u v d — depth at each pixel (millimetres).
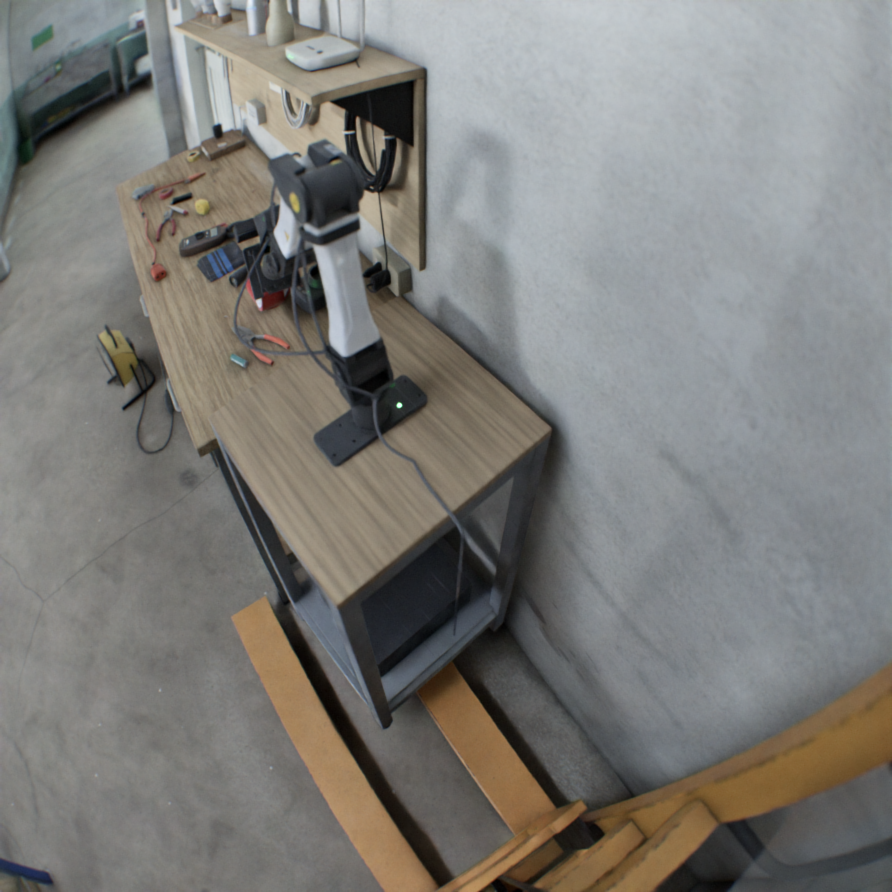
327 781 1363
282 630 1604
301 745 1416
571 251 776
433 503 874
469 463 916
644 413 793
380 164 1006
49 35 3702
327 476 898
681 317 651
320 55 823
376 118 875
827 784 357
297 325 790
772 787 439
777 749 434
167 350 1235
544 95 660
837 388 478
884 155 302
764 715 773
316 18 1048
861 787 567
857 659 551
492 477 902
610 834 813
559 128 672
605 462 931
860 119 306
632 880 525
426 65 832
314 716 1465
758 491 645
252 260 1046
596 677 1302
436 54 795
